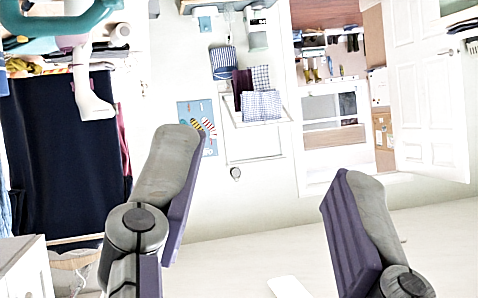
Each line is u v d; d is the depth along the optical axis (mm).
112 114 1294
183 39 4410
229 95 4510
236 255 4000
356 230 108
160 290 81
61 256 2112
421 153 4461
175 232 95
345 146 8613
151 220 89
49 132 1823
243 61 4527
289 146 4665
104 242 89
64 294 2124
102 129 1871
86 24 710
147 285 79
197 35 4431
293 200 4708
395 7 4550
